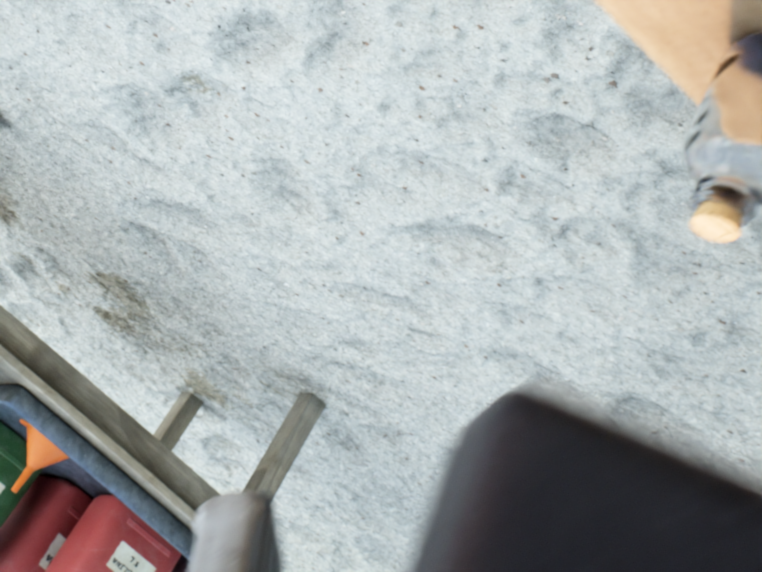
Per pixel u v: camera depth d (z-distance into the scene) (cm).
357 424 277.8
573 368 217.4
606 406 221.0
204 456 340.7
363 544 327.1
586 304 201.7
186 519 250.3
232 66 201.6
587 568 7.9
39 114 246.4
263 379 285.9
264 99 204.0
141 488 250.0
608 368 212.0
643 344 202.0
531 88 170.5
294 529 345.3
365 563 335.9
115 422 249.6
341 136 201.0
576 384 220.7
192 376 305.4
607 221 183.7
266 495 23.1
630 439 8.3
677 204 173.6
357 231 219.9
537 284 204.3
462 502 8.2
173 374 310.5
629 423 8.4
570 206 185.3
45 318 326.1
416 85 182.1
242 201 232.2
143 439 251.9
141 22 205.1
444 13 167.9
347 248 225.8
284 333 263.7
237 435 318.1
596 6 153.9
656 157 168.7
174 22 200.5
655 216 177.7
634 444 8.2
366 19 176.6
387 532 313.2
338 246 226.9
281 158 214.7
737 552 7.9
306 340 260.9
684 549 7.9
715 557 7.9
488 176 189.7
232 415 310.4
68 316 317.3
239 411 306.4
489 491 8.1
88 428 242.8
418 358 242.4
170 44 205.7
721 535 8.0
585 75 163.7
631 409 217.7
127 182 249.3
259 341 272.6
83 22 213.8
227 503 22.8
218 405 310.3
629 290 193.3
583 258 193.1
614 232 184.8
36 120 248.9
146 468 250.5
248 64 199.0
